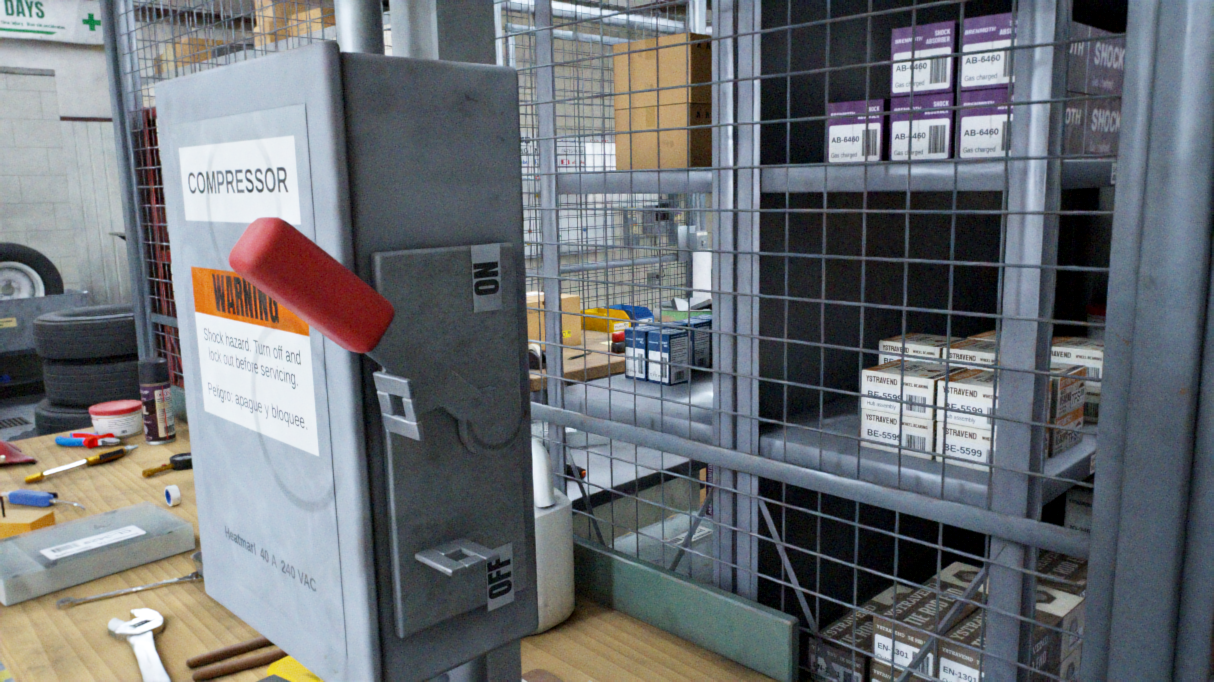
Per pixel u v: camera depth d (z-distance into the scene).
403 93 0.385
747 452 1.212
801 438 1.182
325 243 0.376
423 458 0.405
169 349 2.690
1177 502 0.807
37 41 10.997
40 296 6.516
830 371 1.378
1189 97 0.760
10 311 6.407
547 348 1.473
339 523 0.401
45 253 6.964
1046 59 0.886
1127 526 0.839
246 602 0.490
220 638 1.232
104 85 11.550
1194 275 0.775
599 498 1.815
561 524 1.224
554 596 1.227
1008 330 0.947
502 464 0.437
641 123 1.437
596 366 3.029
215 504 0.501
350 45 0.456
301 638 0.446
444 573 0.420
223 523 0.497
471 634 0.442
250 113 0.407
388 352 0.378
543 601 1.212
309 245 0.335
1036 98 0.897
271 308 0.419
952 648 1.092
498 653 0.547
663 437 1.270
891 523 1.566
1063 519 1.811
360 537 0.391
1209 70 0.748
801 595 1.186
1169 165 0.777
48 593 1.382
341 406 0.385
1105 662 0.886
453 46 0.480
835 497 1.427
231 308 0.451
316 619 0.430
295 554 0.437
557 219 1.370
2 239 6.761
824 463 1.134
